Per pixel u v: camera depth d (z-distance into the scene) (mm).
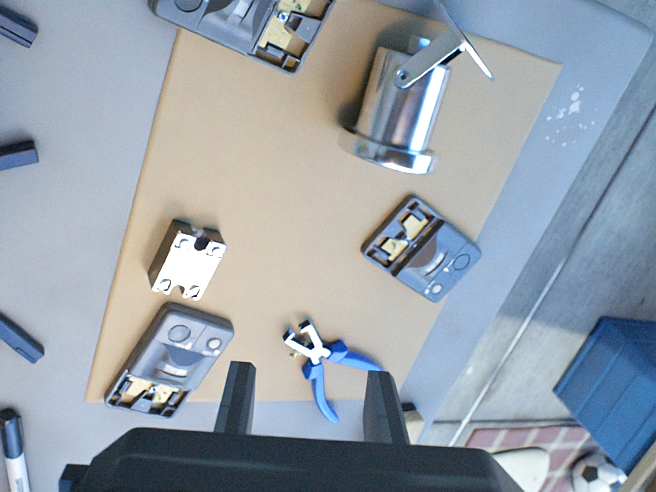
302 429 783
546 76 644
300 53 536
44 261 547
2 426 596
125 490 152
